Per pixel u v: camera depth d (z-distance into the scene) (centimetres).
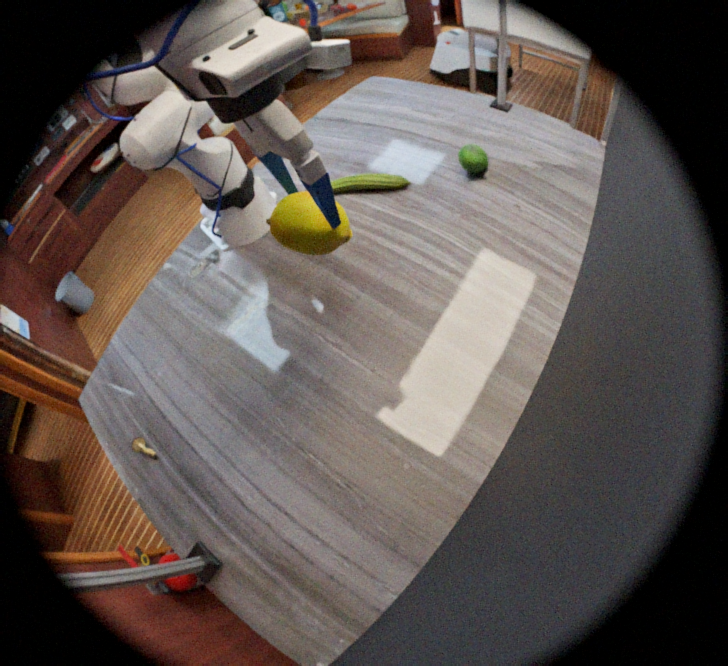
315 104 223.2
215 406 56.7
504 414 46.4
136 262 192.1
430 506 43.7
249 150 198.9
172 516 50.0
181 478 52.6
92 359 162.2
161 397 60.0
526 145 67.1
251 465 51.3
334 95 224.7
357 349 55.3
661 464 7.4
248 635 62.4
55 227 178.0
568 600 7.6
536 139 67.6
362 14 215.5
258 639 62.9
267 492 49.1
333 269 62.4
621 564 6.3
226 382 58.1
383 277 59.5
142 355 65.4
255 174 80.8
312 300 60.7
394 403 50.7
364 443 49.3
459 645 12.1
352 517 45.3
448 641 13.7
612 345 19.2
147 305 71.0
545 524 14.8
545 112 175.2
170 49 13.1
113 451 57.8
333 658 35.6
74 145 171.0
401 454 47.6
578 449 16.8
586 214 56.2
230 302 64.8
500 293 53.8
